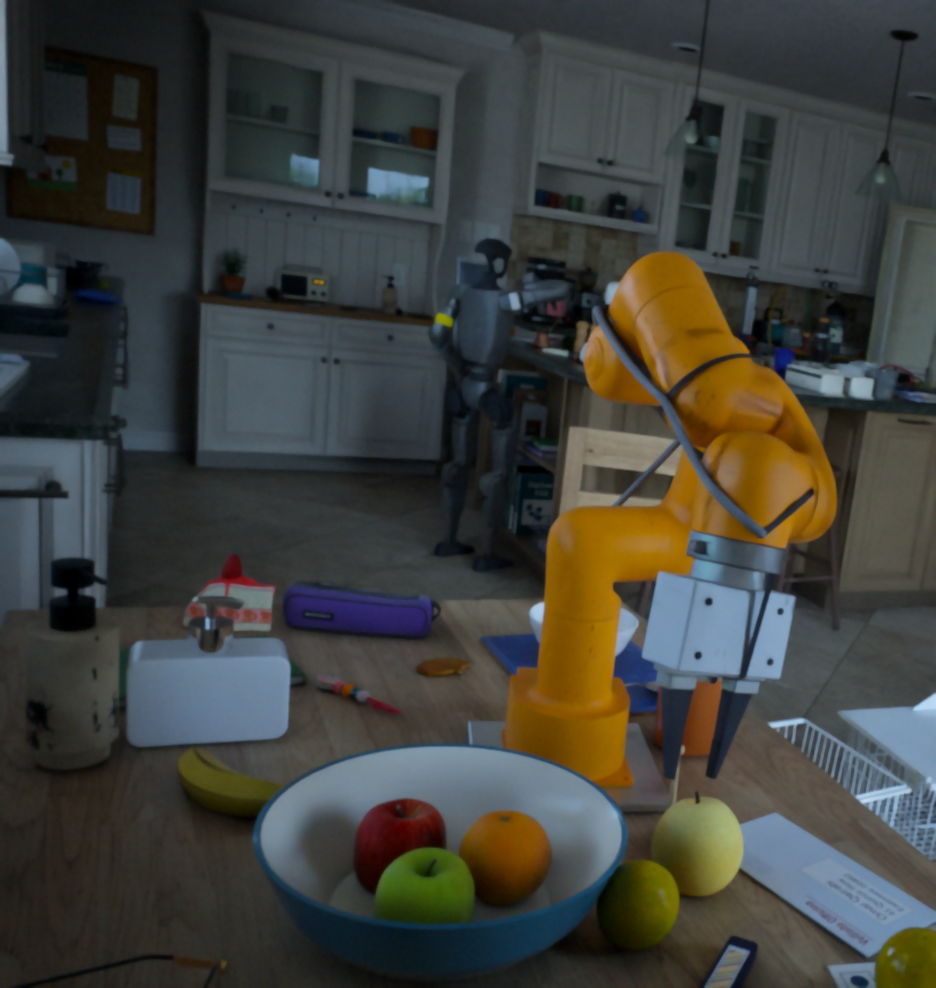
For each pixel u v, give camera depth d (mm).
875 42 4938
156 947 807
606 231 6550
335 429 5689
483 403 4321
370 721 1225
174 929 829
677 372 884
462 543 4798
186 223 5505
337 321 5553
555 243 6422
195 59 5336
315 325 5514
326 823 923
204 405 5360
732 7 4677
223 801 980
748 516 819
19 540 1900
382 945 747
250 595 1422
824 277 6973
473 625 1578
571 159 6047
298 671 1302
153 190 5384
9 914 819
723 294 7034
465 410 4439
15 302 3195
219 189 5273
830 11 4507
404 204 5703
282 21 5468
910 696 3721
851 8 4412
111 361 2590
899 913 988
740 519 816
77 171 5223
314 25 5540
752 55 5611
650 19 5129
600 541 1085
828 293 6820
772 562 840
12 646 1285
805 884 1013
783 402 915
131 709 1075
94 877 878
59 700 1003
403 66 5514
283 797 881
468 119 6013
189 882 889
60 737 1012
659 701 1254
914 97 6060
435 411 5915
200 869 908
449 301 4327
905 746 2678
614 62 5999
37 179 5156
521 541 4518
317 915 749
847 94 6318
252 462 5608
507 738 1171
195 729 1108
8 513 1882
